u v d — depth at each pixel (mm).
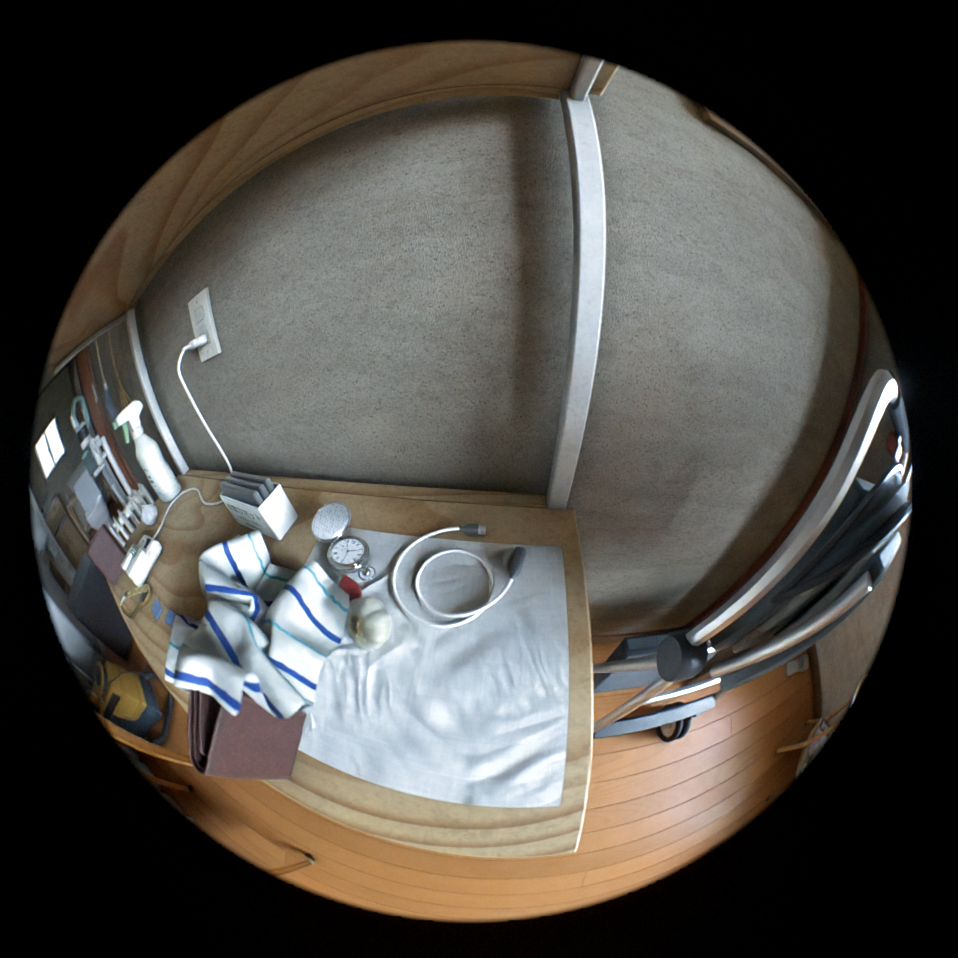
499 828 78
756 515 341
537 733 145
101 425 604
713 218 102
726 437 269
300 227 174
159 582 214
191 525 315
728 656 437
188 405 356
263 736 91
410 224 183
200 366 297
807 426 201
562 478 306
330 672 183
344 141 97
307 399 330
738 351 194
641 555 449
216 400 343
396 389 309
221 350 279
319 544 298
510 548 291
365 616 195
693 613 625
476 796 104
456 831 76
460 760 131
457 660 200
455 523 323
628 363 247
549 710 160
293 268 209
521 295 224
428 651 206
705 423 266
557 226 170
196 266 172
